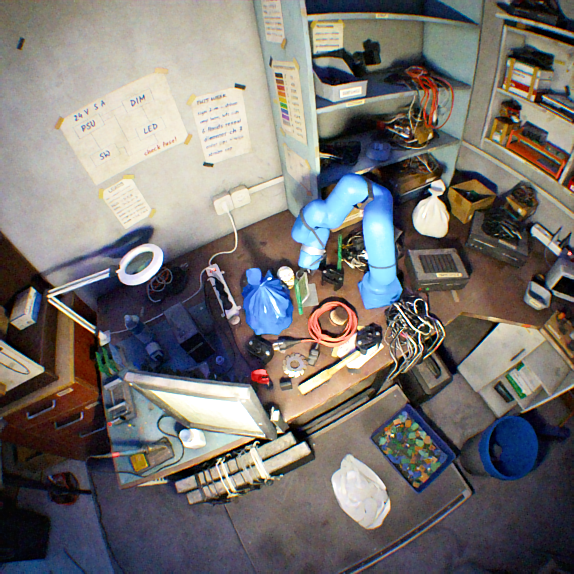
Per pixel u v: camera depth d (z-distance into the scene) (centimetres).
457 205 124.3
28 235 89.9
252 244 134.8
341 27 86.9
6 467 146.1
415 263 104.7
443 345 176.7
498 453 112.7
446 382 127.7
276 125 109.0
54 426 105.3
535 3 48.2
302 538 107.8
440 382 128.4
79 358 101.5
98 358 98.6
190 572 108.4
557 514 87.9
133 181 100.7
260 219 145.6
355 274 115.4
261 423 53.4
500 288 99.9
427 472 115.2
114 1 51.8
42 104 63.1
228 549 117.7
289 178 125.1
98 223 104.7
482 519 104.1
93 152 84.6
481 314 94.7
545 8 46.5
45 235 94.5
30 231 89.5
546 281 94.7
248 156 117.1
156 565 110.4
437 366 133.9
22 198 79.5
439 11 82.5
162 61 74.3
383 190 71.3
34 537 103.1
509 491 109.0
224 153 111.0
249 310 98.1
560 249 101.2
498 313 93.4
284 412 85.6
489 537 95.8
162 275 124.3
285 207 147.3
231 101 96.0
